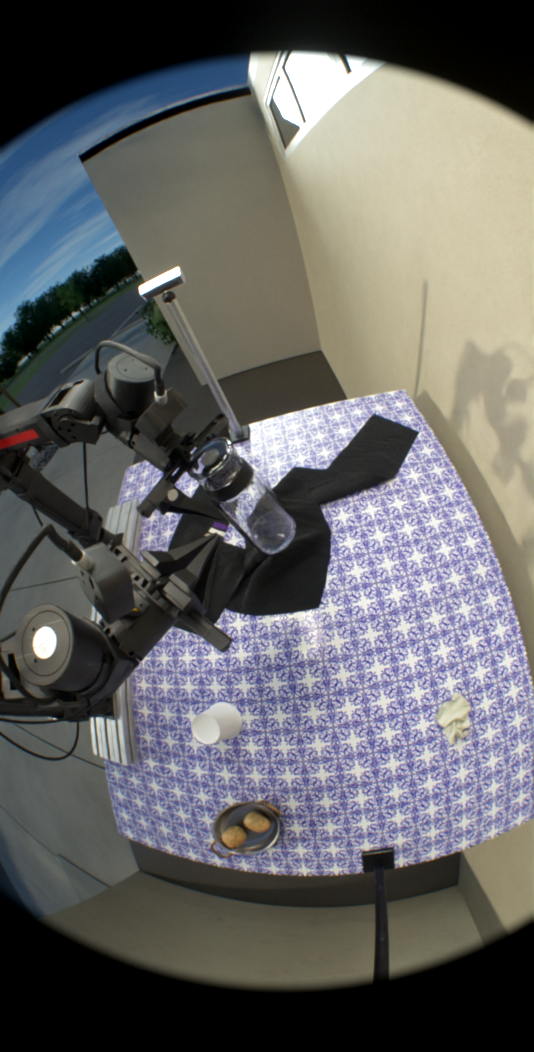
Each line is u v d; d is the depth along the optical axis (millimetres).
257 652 476
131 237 1125
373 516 549
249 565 541
